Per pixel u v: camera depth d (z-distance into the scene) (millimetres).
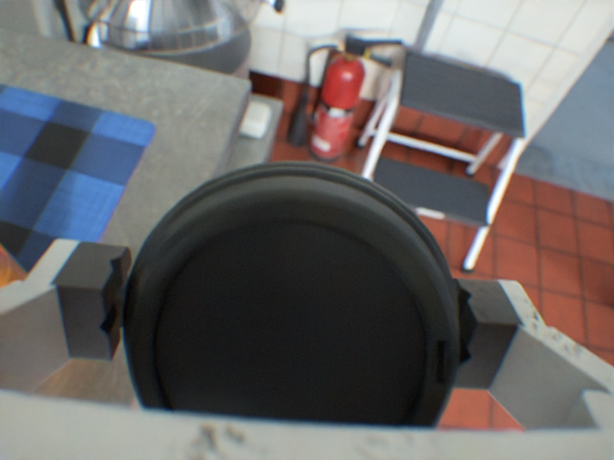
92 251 92
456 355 81
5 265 303
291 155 1638
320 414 85
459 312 99
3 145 450
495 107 1246
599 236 1660
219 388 85
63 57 522
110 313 91
